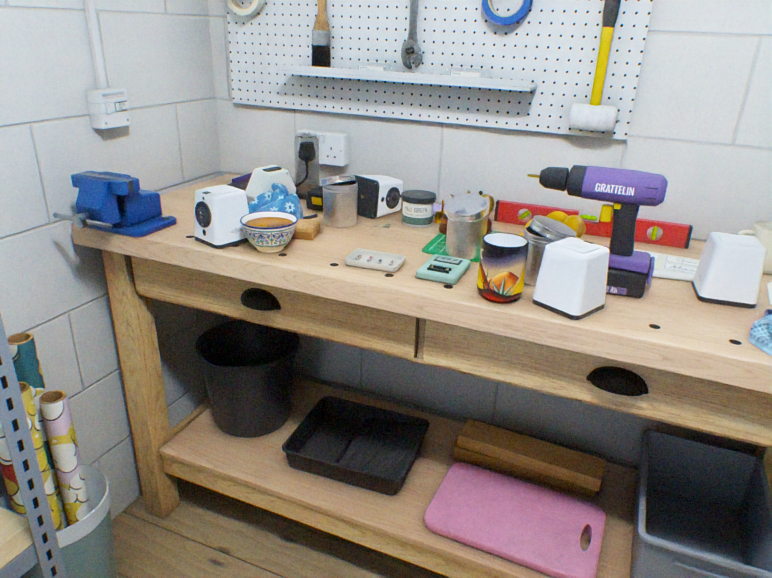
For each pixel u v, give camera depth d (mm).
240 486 1593
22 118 1266
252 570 1601
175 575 1578
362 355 1950
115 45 1447
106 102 1404
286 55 1649
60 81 1331
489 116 1494
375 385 1974
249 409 1669
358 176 1497
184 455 1644
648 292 1130
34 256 1352
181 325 1866
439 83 1416
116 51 1453
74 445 1311
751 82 1278
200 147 1795
